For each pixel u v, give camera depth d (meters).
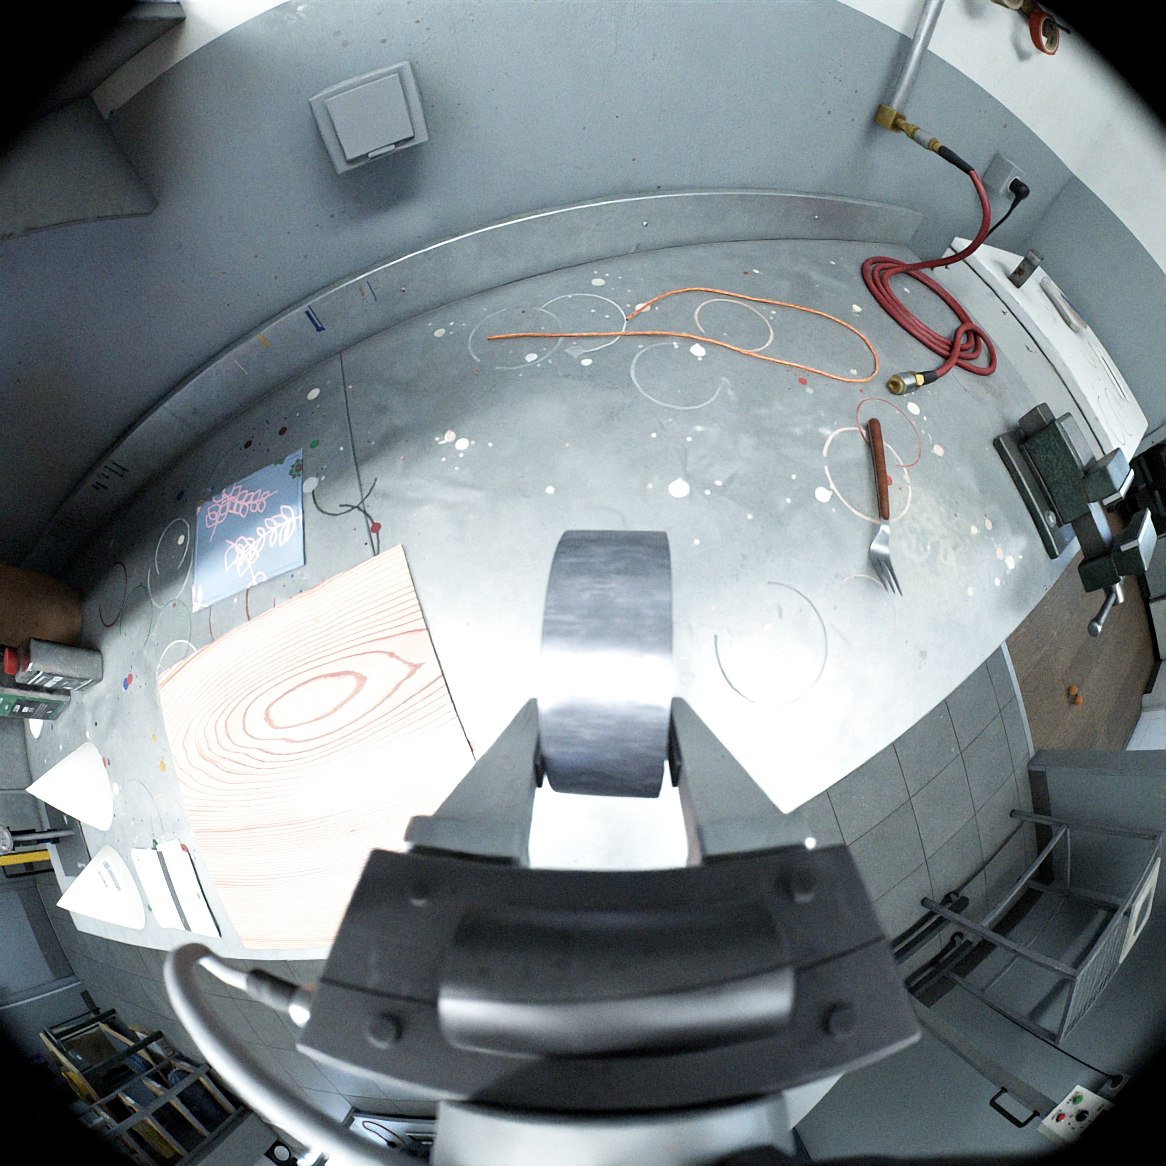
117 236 0.118
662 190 0.366
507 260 0.383
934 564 0.329
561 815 0.284
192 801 0.271
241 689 0.301
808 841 0.083
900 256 0.470
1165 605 0.971
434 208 0.305
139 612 0.322
